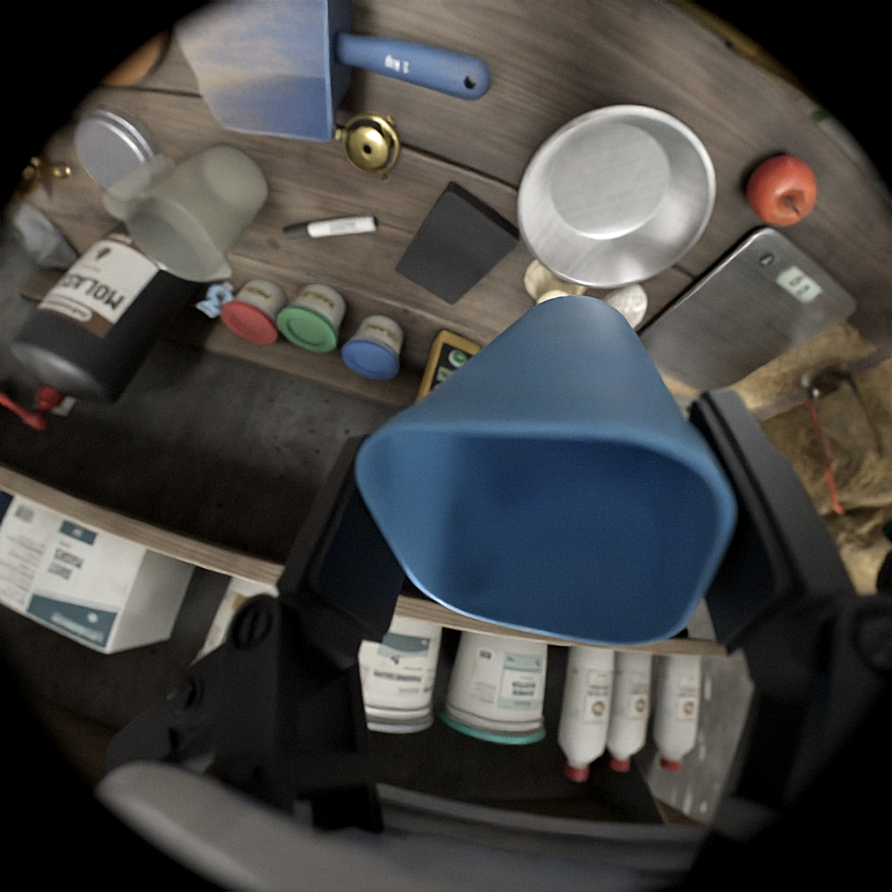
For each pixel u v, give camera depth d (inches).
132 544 12.48
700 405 2.19
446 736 18.96
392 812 1.99
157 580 13.69
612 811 17.08
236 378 23.78
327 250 17.67
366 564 2.72
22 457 17.31
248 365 24.40
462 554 3.81
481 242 14.91
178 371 22.70
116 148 11.61
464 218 13.93
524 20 7.81
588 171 11.66
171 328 22.74
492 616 3.36
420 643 14.85
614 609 3.03
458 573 3.67
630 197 12.14
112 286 14.57
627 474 4.00
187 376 22.77
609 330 3.08
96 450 19.16
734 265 12.85
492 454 4.68
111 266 14.60
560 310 3.85
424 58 7.56
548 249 13.59
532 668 15.54
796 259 11.60
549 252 13.63
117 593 11.62
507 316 19.78
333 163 13.22
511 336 3.34
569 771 15.75
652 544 3.09
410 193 14.09
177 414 21.64
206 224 16.85
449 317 20.78
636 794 16.59
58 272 21.44
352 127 11.77
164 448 20.62
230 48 8.98
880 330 13.31
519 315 19.52
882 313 12.50
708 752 22.40
